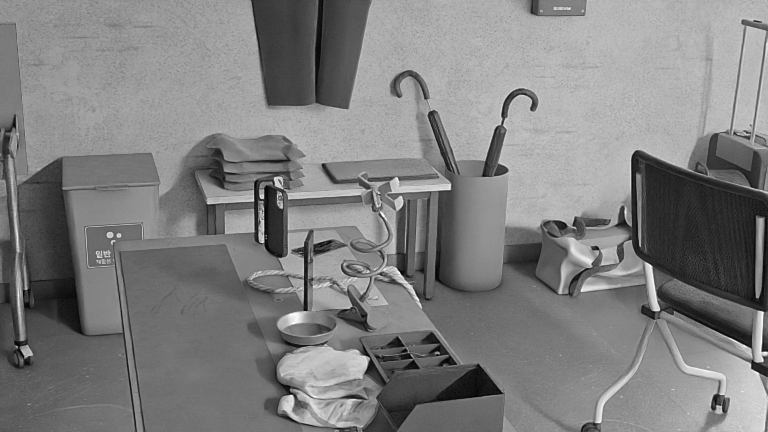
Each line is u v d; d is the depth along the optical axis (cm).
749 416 308.1
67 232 368.4
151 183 332.3
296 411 158.7
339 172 368.8
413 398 158.8
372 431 154.3
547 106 406.0
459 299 385.3
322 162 387.1
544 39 396.6
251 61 367.6
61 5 343.6
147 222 336.9
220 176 358.8
